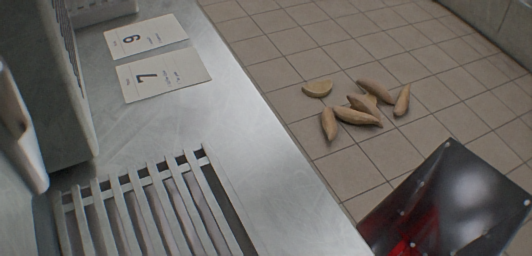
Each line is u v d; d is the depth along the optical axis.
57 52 0.286
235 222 0.350
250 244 0.335
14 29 0.255
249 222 0.322
